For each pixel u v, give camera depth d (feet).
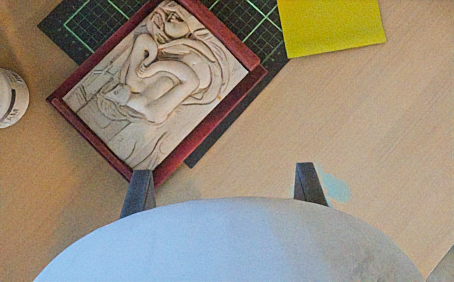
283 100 1.361
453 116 1.387
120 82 1.264
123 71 1.263
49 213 1.279
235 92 1.311
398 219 1.336
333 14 1.385
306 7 1.379
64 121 1.314
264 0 1.386
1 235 1.263
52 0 1.358
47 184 1.289
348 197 1.336
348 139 1.358
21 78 1.308
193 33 1.291
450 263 4.214
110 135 1.244
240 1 1.381
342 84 1.379
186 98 1.270
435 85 1.396
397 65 1.397
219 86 1.282
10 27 1.340
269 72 1.358
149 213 0.211
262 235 0.186
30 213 1.275
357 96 1.377
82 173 1.299
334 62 1.386
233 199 0.217
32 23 1.345
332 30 1.381
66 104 1.257
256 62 1.253
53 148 1.303
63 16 1.342
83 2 1.351
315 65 1.381
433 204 1.348
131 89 1.252
